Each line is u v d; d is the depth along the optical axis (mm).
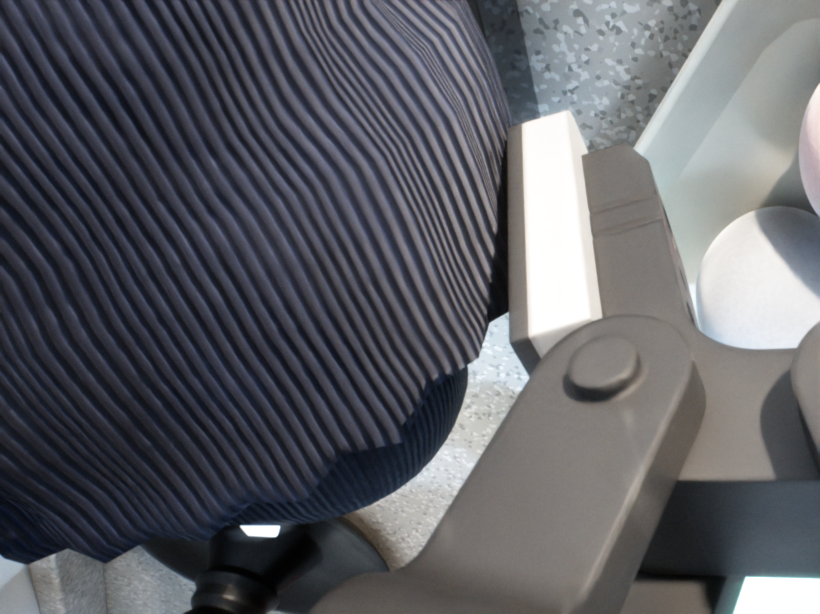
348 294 74
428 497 470
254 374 72
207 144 65
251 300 70
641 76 278
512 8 260
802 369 54
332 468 87
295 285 70
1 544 79
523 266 69
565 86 283
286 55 66
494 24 246
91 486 74
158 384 70
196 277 66
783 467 55
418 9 78
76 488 74
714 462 56
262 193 66
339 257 72
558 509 50
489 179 87
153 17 59
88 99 59
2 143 58
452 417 99
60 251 63
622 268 73
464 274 84
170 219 65
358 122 71
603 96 285
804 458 55
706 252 296
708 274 279
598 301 70
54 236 62
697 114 277
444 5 80
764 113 278
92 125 60
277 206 67
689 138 285
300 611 564
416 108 76
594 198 82
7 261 61
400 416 81
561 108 289
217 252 67
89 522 76
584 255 69
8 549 79
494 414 412
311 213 70
